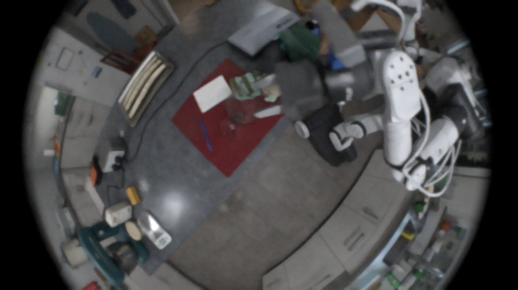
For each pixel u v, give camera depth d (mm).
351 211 1087
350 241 827
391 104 130
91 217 736
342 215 1158
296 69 200
